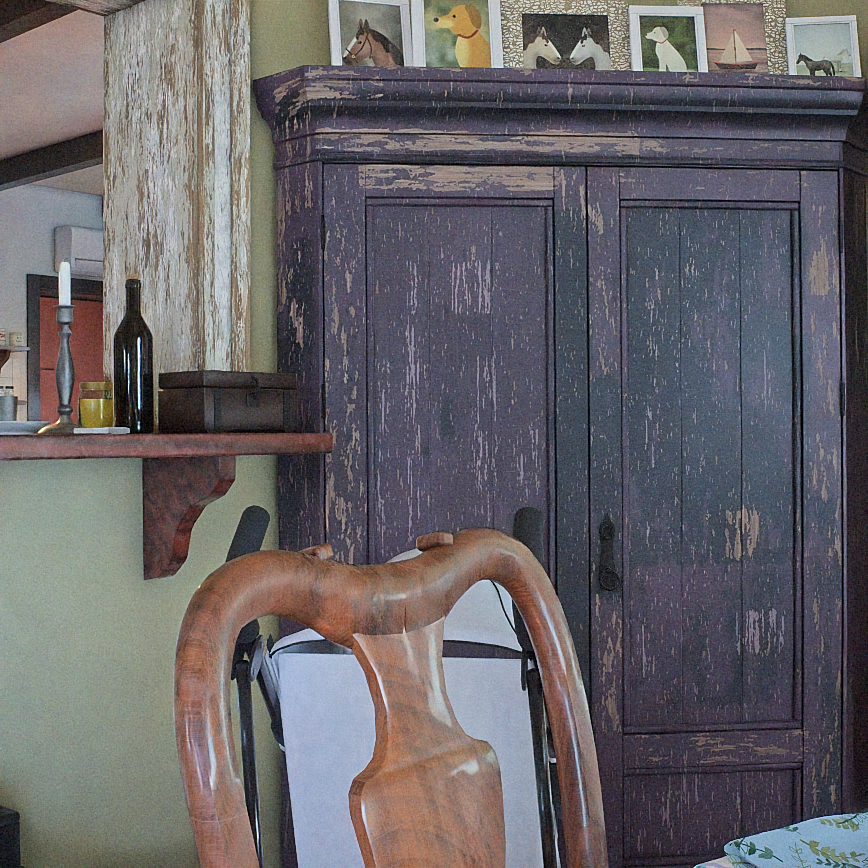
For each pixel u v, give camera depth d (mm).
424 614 879
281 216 2608
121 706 2334
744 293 2618
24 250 7471
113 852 2316
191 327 2466
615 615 2584
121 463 2339
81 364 9891
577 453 2577
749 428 2619
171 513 2313
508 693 1395
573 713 981
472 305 2574
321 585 804
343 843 1487
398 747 826
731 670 2617
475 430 2575
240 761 2558
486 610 1480
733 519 2617
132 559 2356
